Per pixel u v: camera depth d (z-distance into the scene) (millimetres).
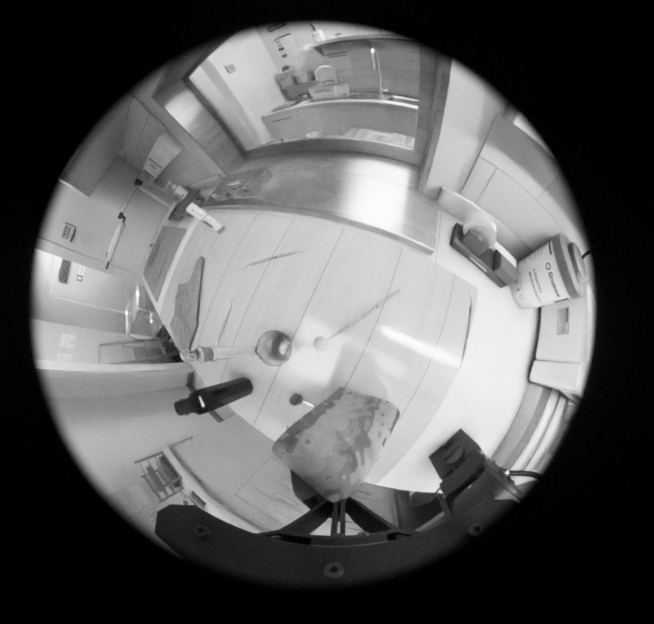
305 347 260
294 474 74
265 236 325
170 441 619
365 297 248
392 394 209
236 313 310
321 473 63
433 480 131
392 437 191
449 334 198
